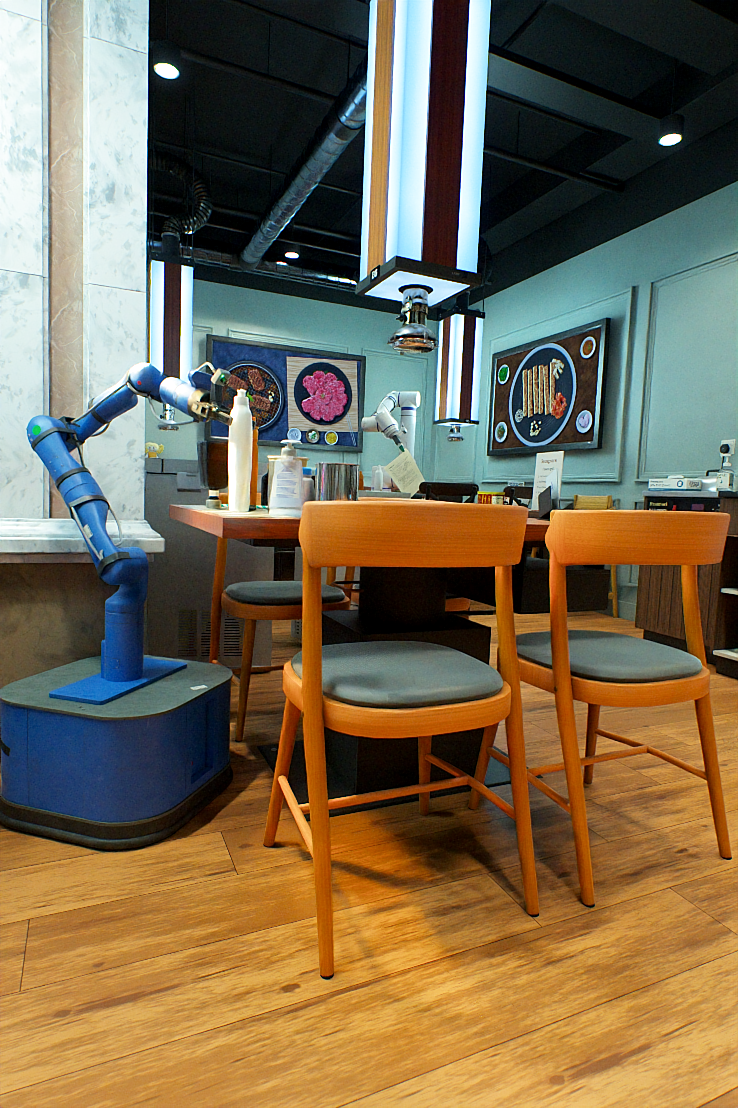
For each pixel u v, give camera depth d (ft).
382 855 4.562
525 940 3.736
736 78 10.822
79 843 4.512
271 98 13.192
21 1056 2.853
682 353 13.095
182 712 4.752
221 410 4.914
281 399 20.012
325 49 11.674
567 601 5.832
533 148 14.671
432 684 3.724
